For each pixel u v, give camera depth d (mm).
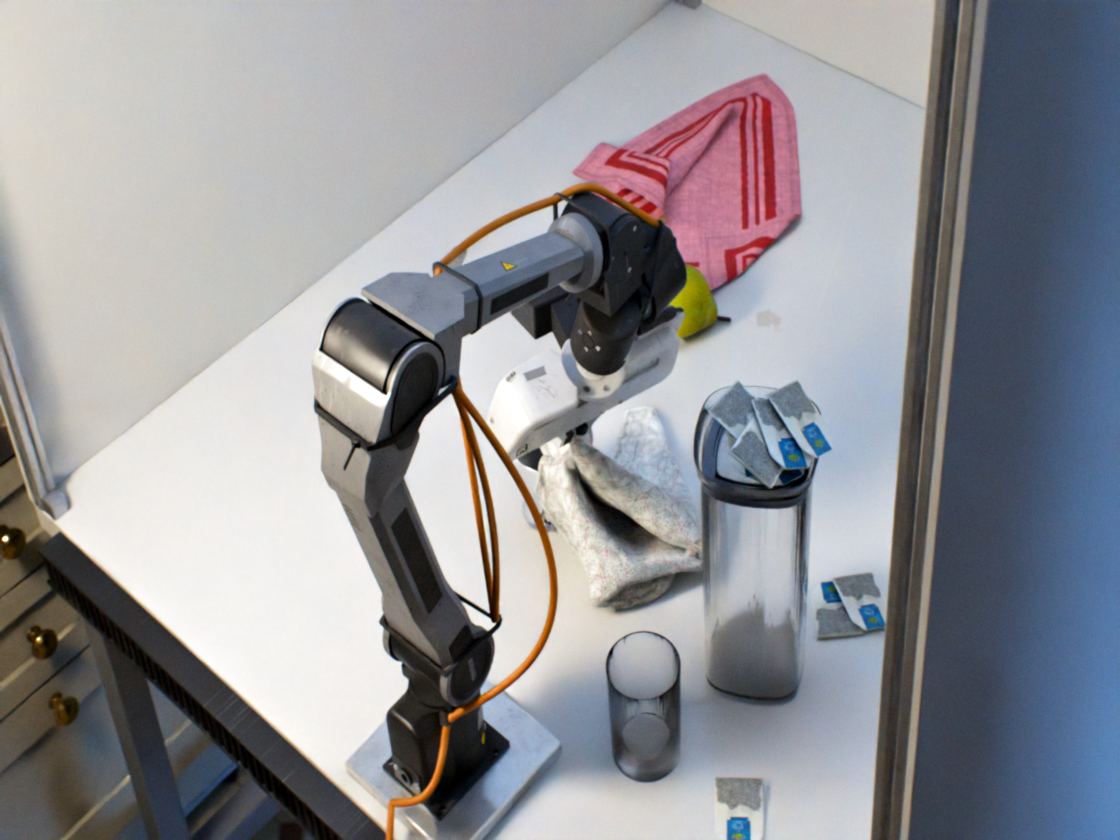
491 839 1557
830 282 2024
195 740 2426
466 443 1435
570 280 1472
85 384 1875
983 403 840
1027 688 1062
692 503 1773
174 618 1757
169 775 2136
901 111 2233
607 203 1496
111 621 1769
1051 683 1096
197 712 1715
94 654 2010
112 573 1803
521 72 2246
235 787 2598
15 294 1763
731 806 1555
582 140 2243
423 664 1498
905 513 866
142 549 1823
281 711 1669
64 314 1819
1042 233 819
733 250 2069
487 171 2214
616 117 2271
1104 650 1162
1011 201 778
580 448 1697
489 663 1521
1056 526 992
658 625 1705
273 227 2005
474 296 1356
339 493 1358
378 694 1674
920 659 909
